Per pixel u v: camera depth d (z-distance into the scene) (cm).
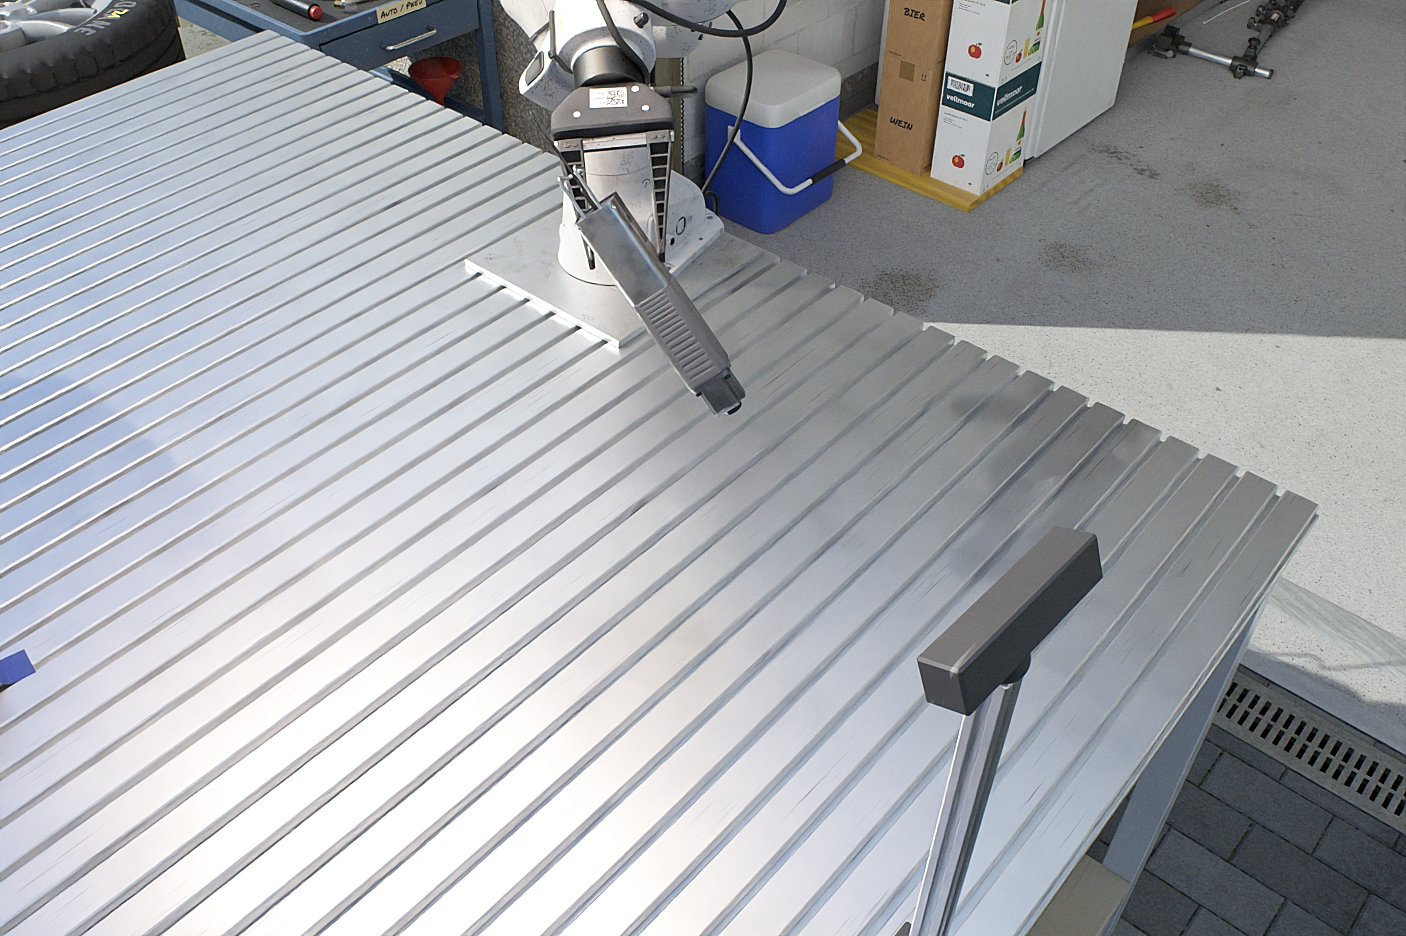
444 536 120.9
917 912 80.5
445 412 136.4
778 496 125.4
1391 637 229.5
